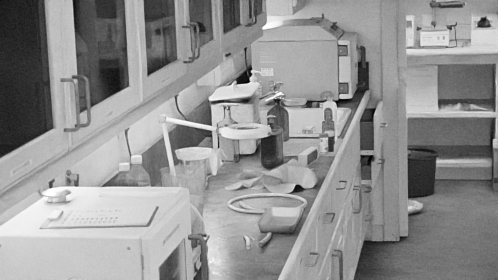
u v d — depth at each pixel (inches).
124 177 150.86
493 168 293.17
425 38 305.59
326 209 167.71
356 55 238.91
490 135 326.05
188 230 105.72
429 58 302.11
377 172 238.74
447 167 308.96
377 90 248.15
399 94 249.60
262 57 232.92
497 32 305.65
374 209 253.41
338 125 205.10
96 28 111.94
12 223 98.90
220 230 141.85
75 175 130.53
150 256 93.56
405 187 253.40
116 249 93.96
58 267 95.23
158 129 171.43
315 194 158.22
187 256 105.37
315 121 222.53
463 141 327.66
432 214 274.77
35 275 95.76
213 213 150.03
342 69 230.80
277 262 128.10
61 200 105.15
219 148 171.00
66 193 104.90
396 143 249.04
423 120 328.38
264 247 134.01
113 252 94.06
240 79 233.60
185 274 104.89
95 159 141.14
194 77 140.99
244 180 165.23
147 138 165.23
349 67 230.50
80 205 104.31
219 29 152.65
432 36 305.24
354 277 229.74
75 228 96.56
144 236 93.76
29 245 95.32
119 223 96.85
